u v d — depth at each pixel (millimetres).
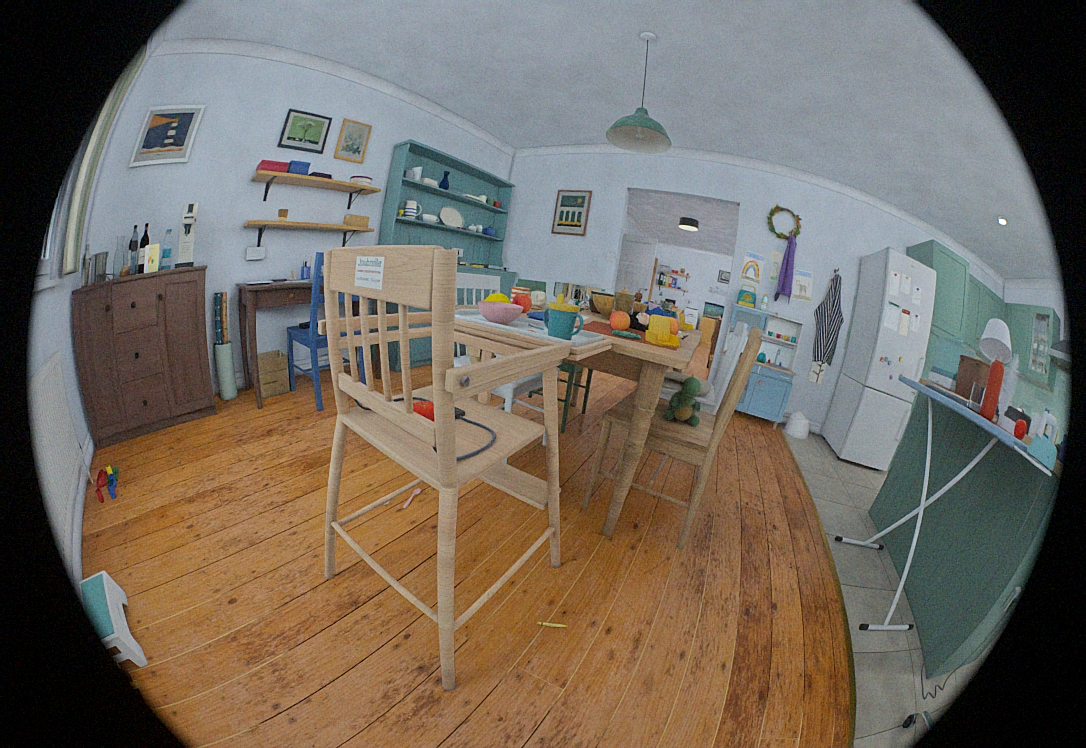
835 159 1603
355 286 480
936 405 829
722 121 1884
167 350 893
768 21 636
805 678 443
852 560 908
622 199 3118
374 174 2170
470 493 1310
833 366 2388
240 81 772
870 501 1368
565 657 650
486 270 3207
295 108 1294
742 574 957
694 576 967
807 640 588
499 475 979
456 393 442
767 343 2689
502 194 3545
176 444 880
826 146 1508
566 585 914
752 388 2567
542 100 2202
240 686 227
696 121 2030
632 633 737
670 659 637
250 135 1107
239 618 417
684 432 1119
